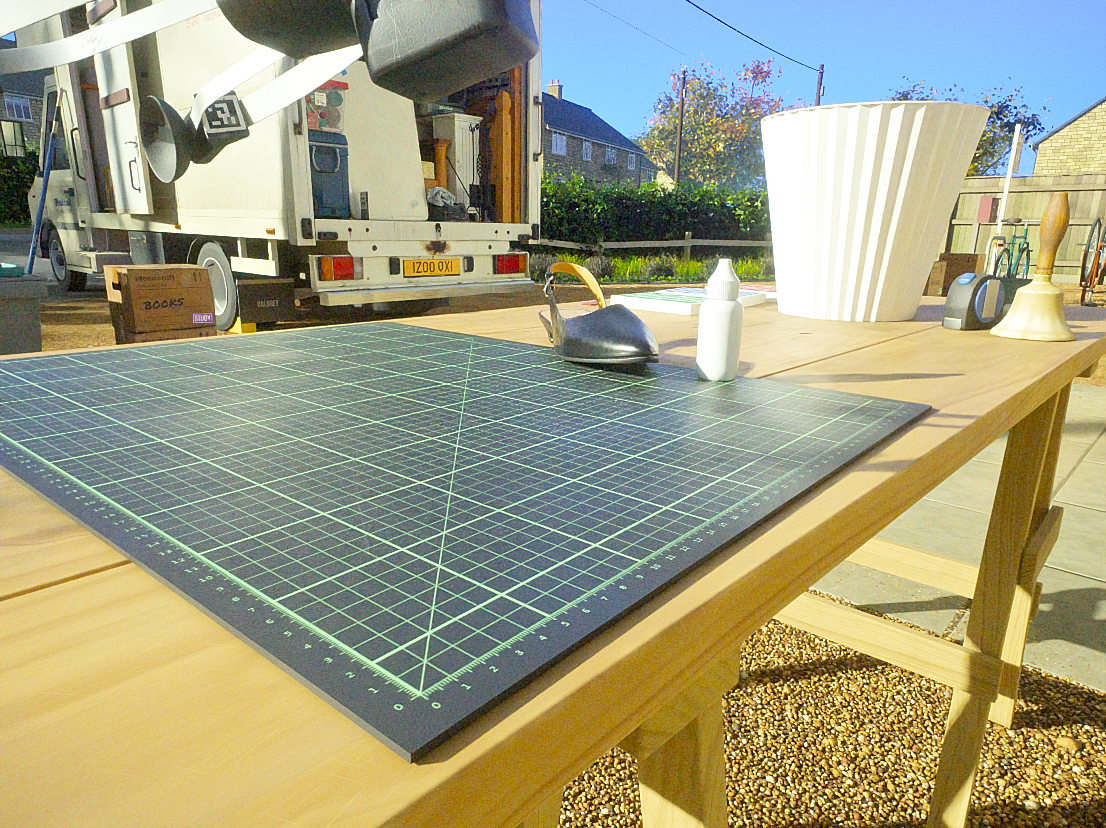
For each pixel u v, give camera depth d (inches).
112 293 108.37
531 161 233.39
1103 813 45.81
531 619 8.61
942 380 23.52
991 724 53.69
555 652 7.96
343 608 8.79
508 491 12.70
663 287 428.42
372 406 18.37
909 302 38.44
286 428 16.30
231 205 200.89
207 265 229.73
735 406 19.07
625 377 22.47
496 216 236.80
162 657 8.00
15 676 7.67
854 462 15.09
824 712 54.40
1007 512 40.42
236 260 207.97
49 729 6.89
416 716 6.90
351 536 10.78
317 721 7.02
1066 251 502.32
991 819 44.94
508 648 8.02
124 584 9.57
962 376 24.22
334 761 6.51
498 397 19.58
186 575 9.55
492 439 15.75
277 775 6.34
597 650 8.24
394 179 211.32
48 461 13.86
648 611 9.10
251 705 7.24
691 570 10.11
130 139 223.70
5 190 600.85
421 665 7.69
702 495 12.69
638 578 9.66
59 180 305.18
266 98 13.89
